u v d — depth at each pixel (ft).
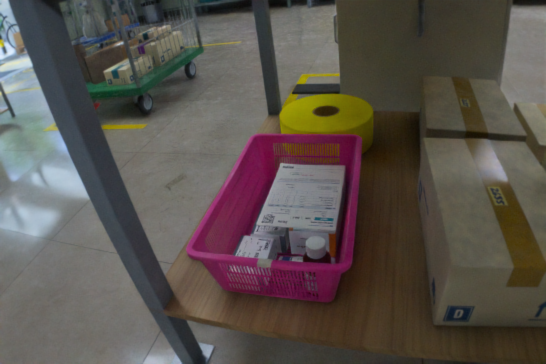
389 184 2.713
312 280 1.777
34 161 5.723
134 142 5.681
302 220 2.186
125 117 6.697
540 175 1.827
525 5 12.291
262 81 7.237
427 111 2.641
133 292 3.078
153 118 6.416
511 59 6.909
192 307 2.009
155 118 6.400
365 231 2.336
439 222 1.733
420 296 1.853
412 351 1.601
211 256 1.788
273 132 3.680
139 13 19.451
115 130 6.236
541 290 1.400
